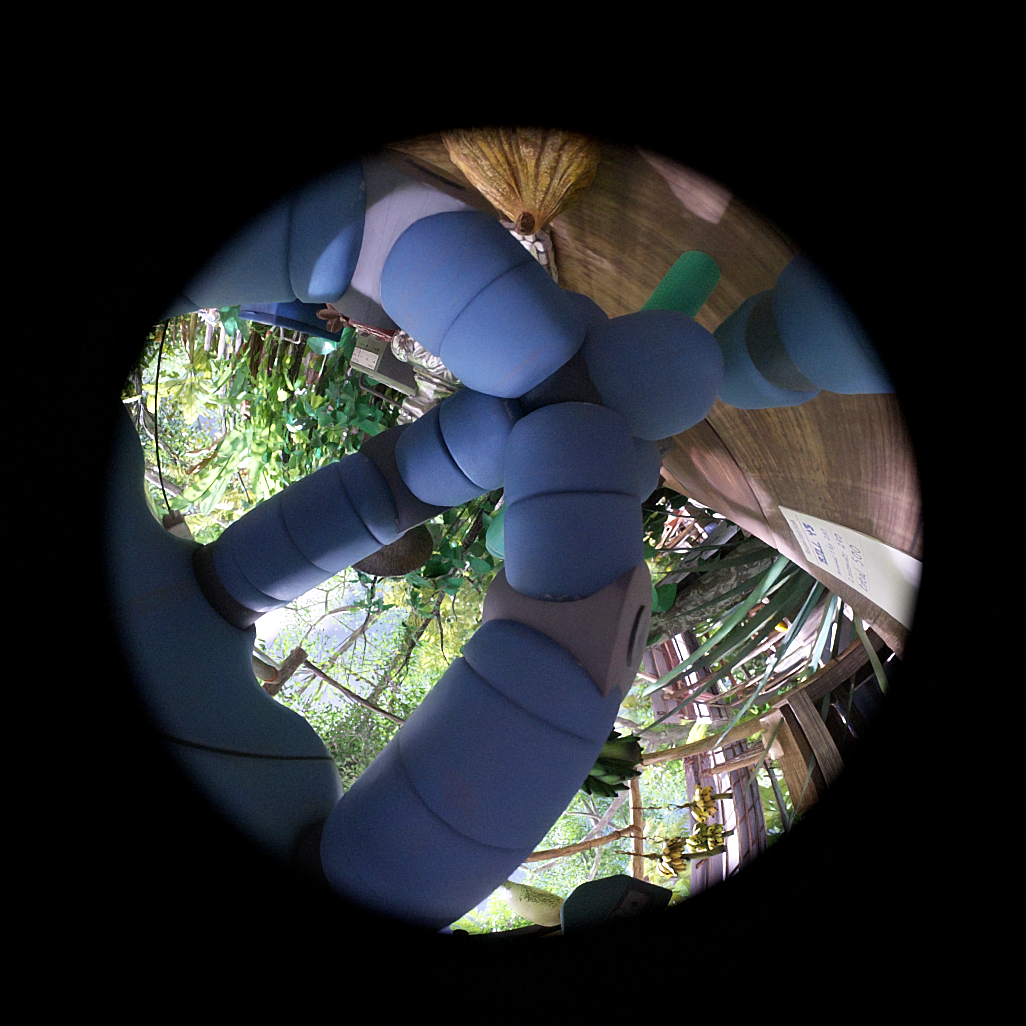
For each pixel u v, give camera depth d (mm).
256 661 252
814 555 57
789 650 1228
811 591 421
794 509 61
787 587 345
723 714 2113
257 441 1123
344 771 1797
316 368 927
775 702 192
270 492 1501
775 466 58
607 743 276
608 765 256
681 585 1014
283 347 938
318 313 158
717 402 65
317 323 211
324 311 157
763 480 75
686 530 3111
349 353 743
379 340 247
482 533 1641
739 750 1162
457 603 4625
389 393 1195
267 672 291
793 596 358
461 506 1285
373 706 547
